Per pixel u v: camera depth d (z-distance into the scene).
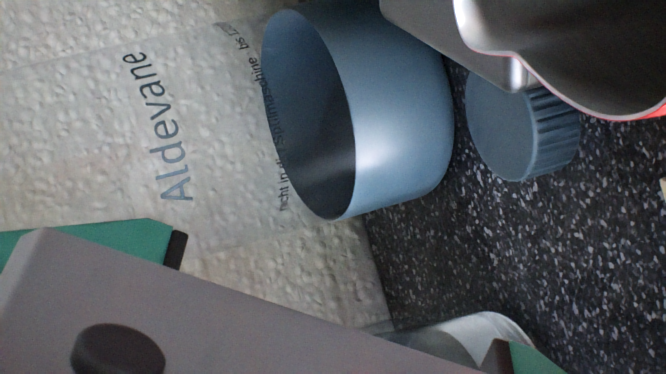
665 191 0.360
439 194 0.510
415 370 0.103
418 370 0.103
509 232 0.470
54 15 0.565
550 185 0.439
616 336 0.425
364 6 0.480
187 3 0.587
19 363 0.086
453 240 0.509
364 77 0.462
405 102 0.466
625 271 0.412
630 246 0.406
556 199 0.437
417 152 0.474
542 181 0.442
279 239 0.584
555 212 0.440
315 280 0.587
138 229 0.151
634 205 0.400
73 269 0.098
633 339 0.417
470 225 0.494
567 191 0.430
